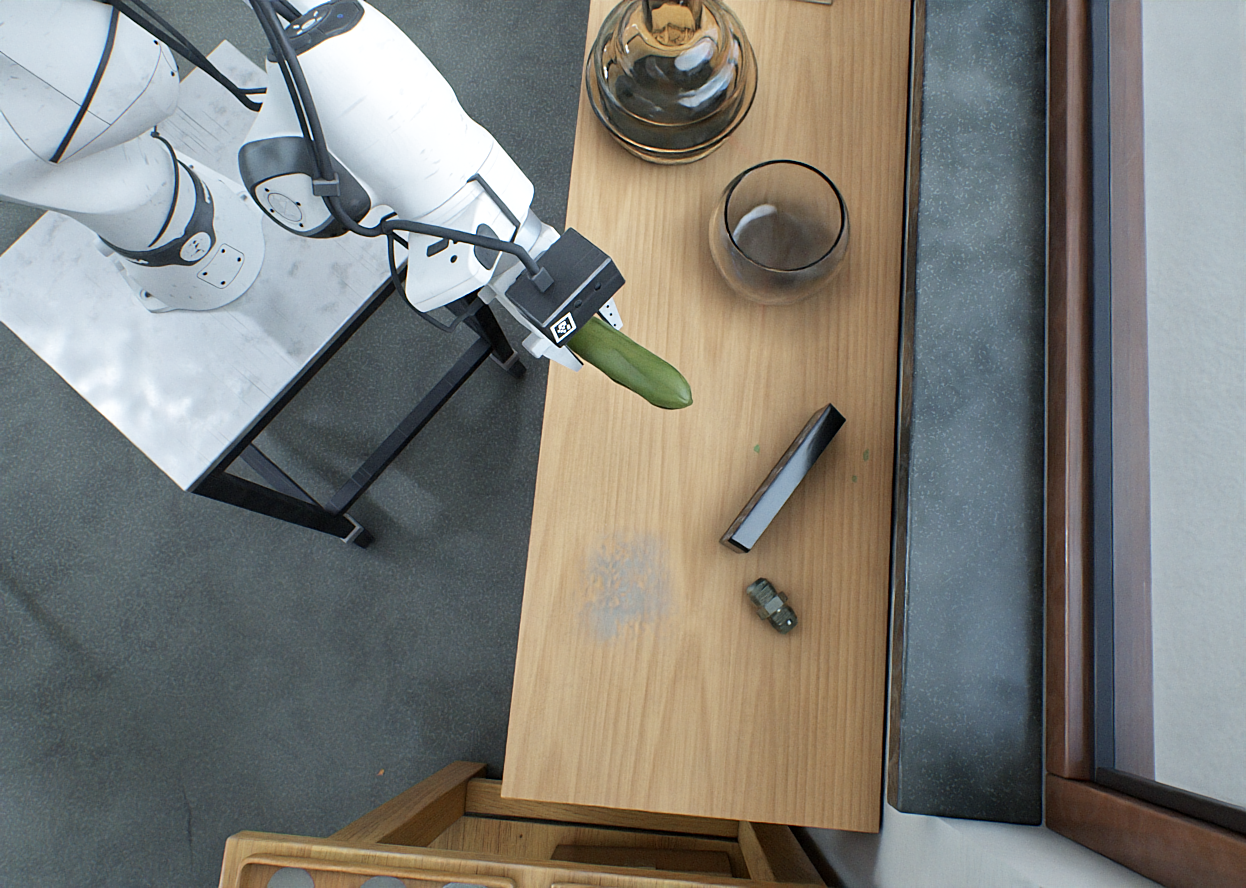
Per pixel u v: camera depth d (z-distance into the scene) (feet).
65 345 3.734
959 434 2.580
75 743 5.504
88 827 5.411
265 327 3.738
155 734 5.508
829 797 2.941
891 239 3.304
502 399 5.881
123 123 2.703
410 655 5.579
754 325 3.248
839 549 3.093
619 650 3.038
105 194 3.011
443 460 5.809
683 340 3.241
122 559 5.713
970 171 2.733
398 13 6.426
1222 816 1.729
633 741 2.982
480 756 5.461
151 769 5.470
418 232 2.030
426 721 5.504
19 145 2.638
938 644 2.470
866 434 3.168
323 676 5.562
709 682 3.015
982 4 2.839
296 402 5.894
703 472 3.149
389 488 5.779
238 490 3.964
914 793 2.398
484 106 6.280
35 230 3.833
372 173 2.106
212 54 3.981
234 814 5.415
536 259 2.240
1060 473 2.459
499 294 2.345
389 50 1.993
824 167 3.361
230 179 3.866
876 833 3.009
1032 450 2.568
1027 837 2.217
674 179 3.359
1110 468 2.385
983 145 2.748
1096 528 2.355
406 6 6.436
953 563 2.511
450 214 2.160
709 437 3.173
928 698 2.443
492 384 5.901
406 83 2.016
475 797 4.887
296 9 2.094
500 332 5.213
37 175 2.775
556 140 6.225
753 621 3.051
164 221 3.228
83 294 3.775
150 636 5.620
